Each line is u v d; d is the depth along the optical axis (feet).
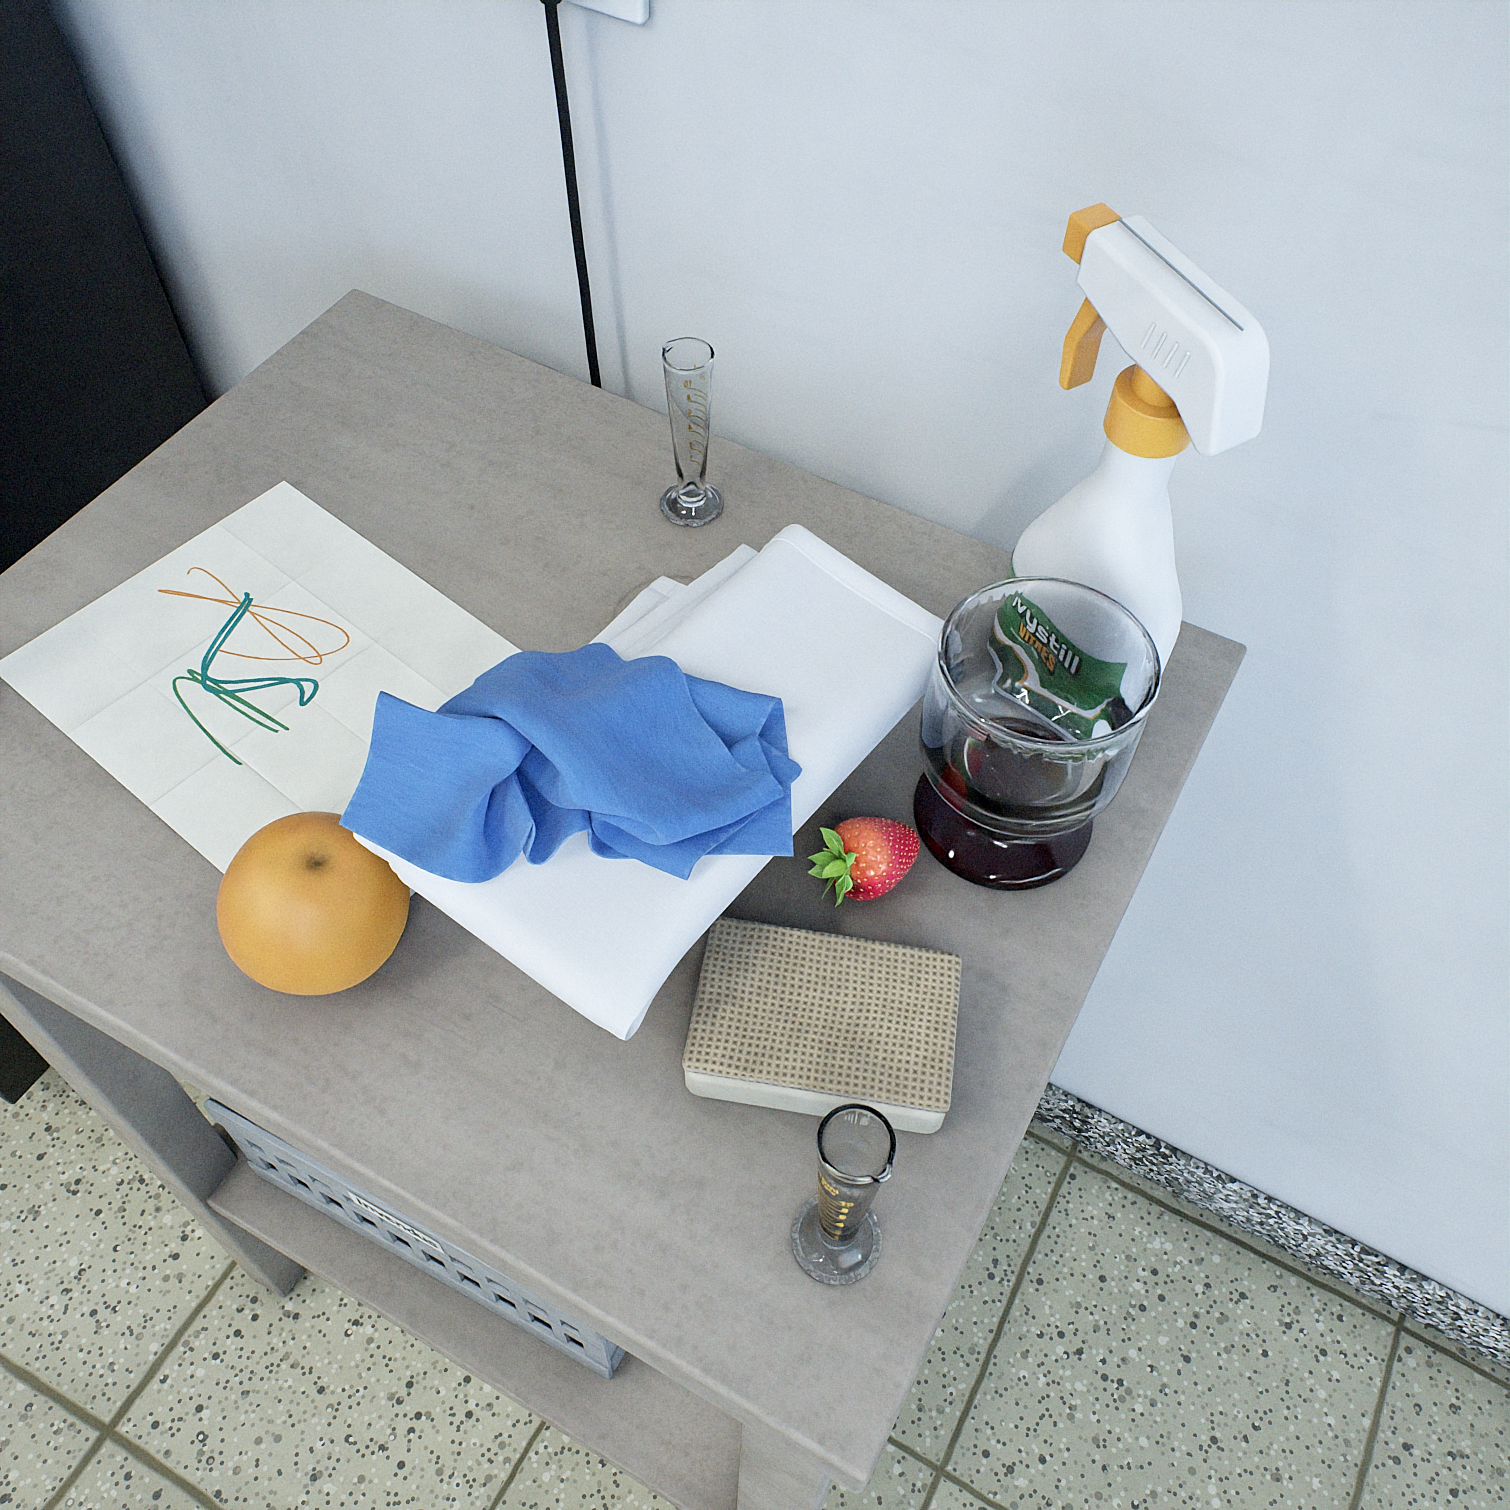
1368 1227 3.805
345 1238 3.265
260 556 2.281
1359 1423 3.826
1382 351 2.020
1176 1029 3.576
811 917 1.913
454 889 1.654
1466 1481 3.757
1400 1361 3.921
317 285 3.144
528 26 2.357
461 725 1.634
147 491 2.365
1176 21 1.841
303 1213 3.297
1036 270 2.202
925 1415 3.803
